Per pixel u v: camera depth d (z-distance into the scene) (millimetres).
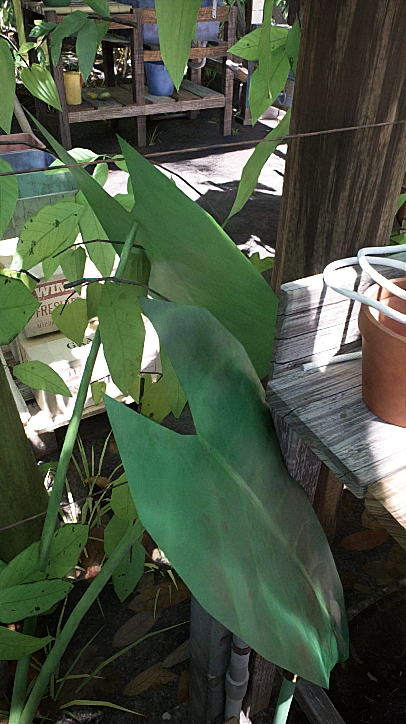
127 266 807
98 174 987
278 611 452
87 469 1472
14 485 970
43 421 1493
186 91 3970
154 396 890
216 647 755
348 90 731
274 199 3106
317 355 603
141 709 1042
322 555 636
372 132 756
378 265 580
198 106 3871
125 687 1070
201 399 500
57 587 842
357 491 491
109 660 1053
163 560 1292
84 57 776
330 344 604
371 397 537
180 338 503
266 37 823
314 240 865
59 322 1041
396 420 527
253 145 3912
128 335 716
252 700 986
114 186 3211
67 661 1106
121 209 694
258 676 935
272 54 909
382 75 715
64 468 778
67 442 765
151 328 1558
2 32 4976
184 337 508
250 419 564
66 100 3577
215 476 469
